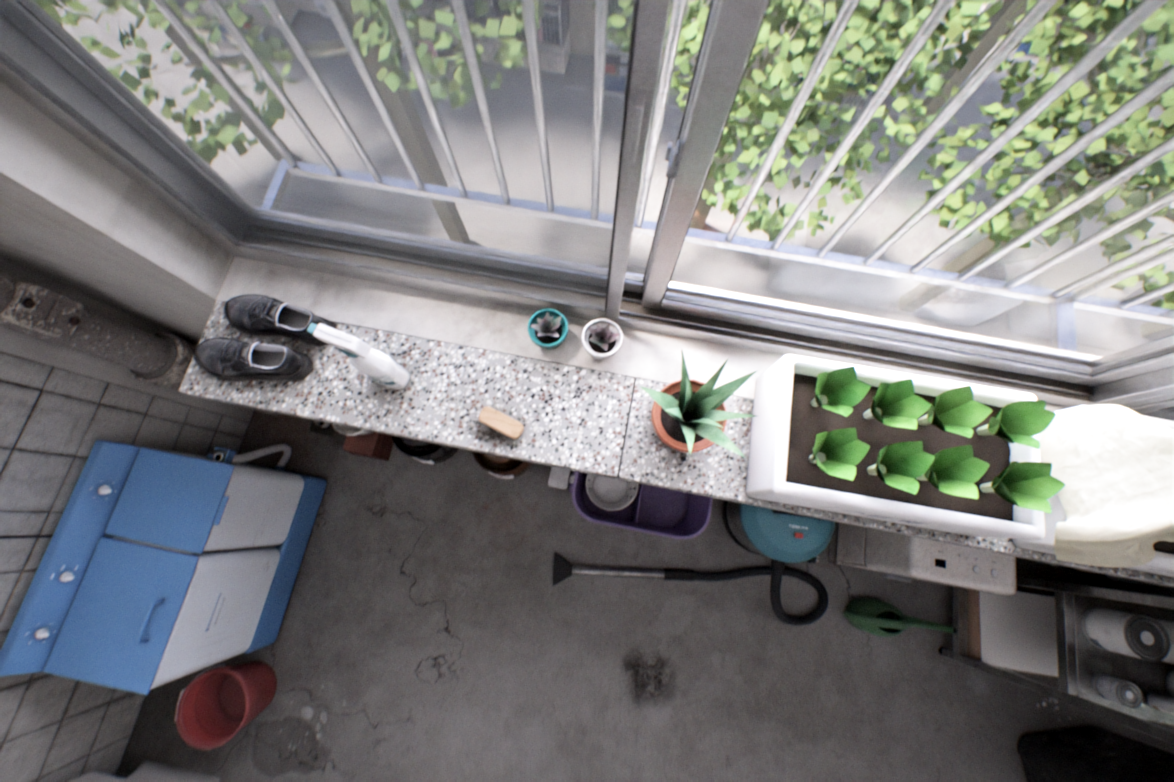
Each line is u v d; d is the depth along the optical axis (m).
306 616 1.817
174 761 1.698
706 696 1.751
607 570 1.826
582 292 1.076
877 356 1.032
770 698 1.750
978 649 1.657
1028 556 0.972
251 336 1.088
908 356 1.044
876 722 1.731
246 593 1.562
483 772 1.691
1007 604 1.678
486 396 1.053
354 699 1.748
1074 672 1.324
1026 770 1.670
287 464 1.959
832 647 1.792
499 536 1.890
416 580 1.849
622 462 1.018
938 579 1.408
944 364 1.040
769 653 1.787
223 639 1.497
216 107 0.649
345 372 1.067
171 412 1.633
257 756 1.702
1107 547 0.806
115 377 1.427
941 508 0.881
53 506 1.327
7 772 1.338
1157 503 0.775
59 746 1.469
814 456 0.838
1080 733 1.667
